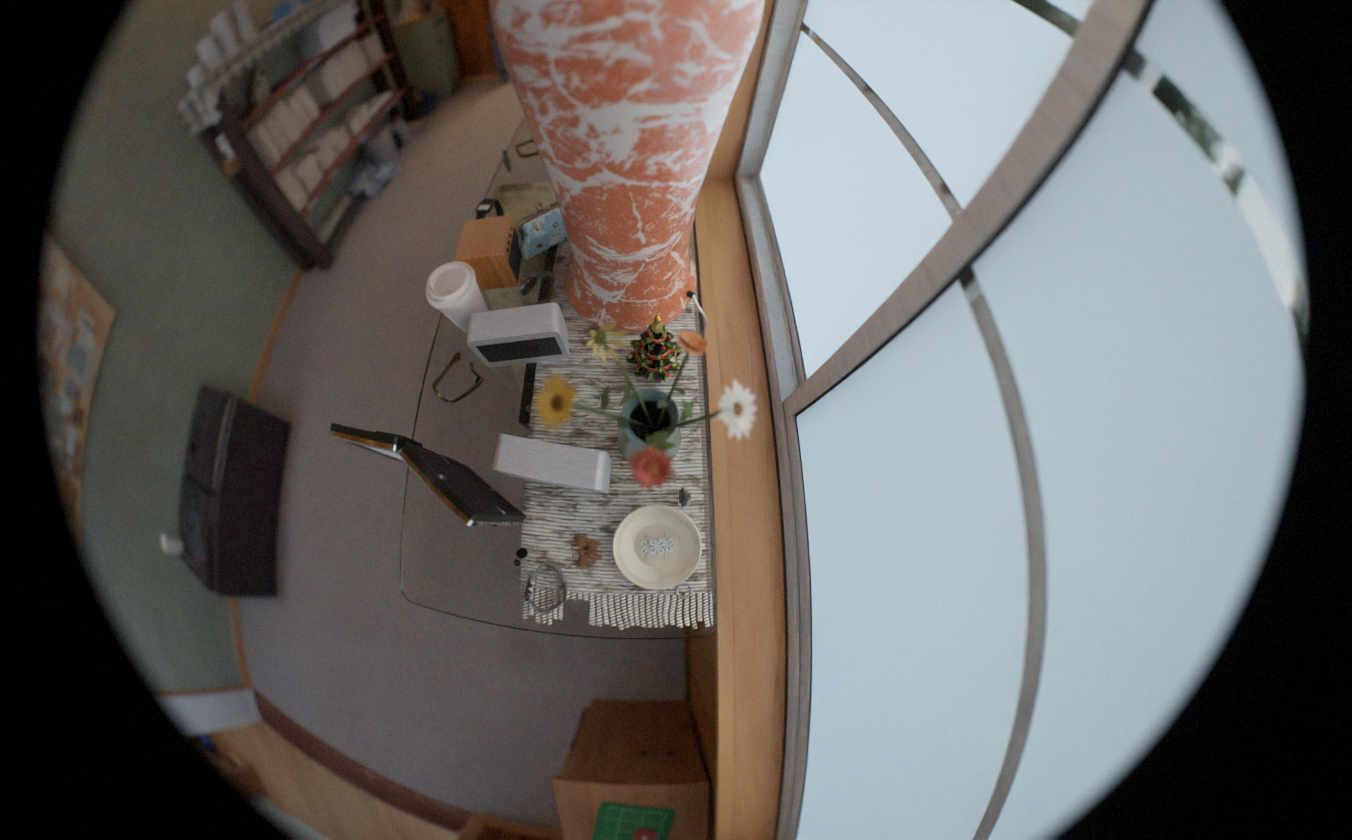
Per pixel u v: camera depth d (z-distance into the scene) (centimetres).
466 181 191.6
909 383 28.9
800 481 51.0
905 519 26.6
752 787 27.0
